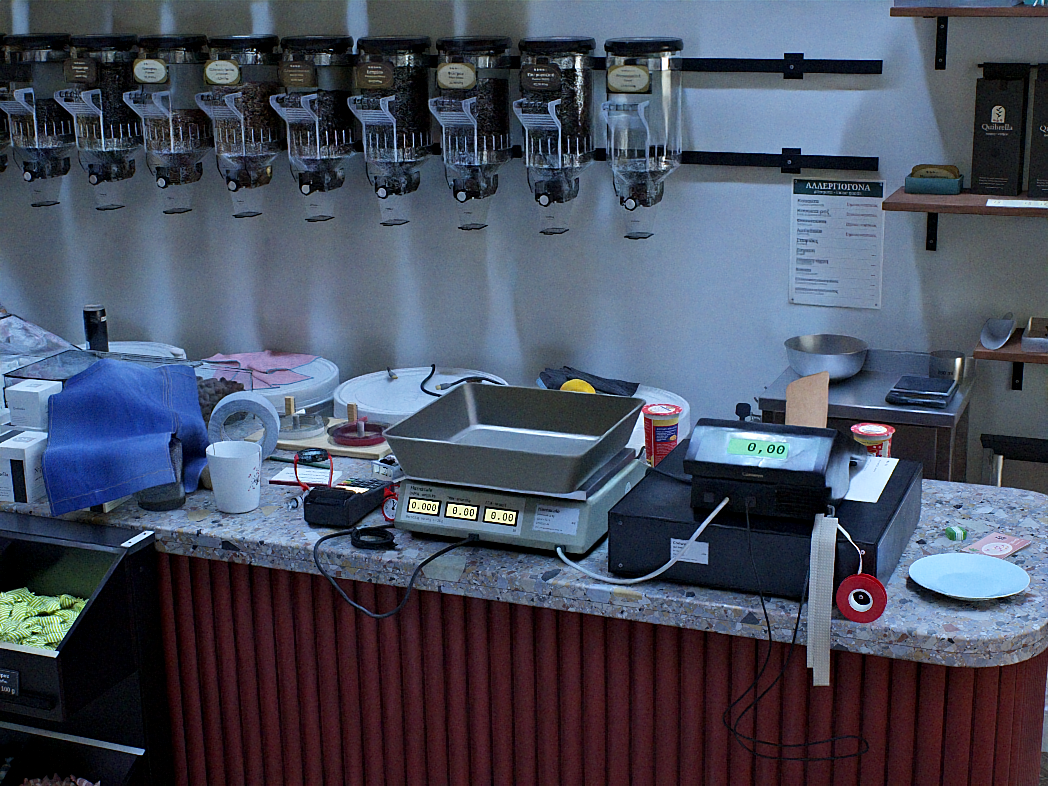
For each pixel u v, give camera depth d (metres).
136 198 4.347
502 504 2.454
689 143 3.732
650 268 3.847
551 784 2.477
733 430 2.291
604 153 3.796
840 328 3.711
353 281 4.162
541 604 2.364
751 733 2.329
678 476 2.476
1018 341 3.440
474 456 2.404
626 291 3.886
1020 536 2.485
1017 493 2.672
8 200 4.510
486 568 2.399
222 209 4.254
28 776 2.699
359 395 3.886
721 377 3.851
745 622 2.248
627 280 3.877
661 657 2.347
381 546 2.475
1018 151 3.373
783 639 2.233
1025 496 2.658
